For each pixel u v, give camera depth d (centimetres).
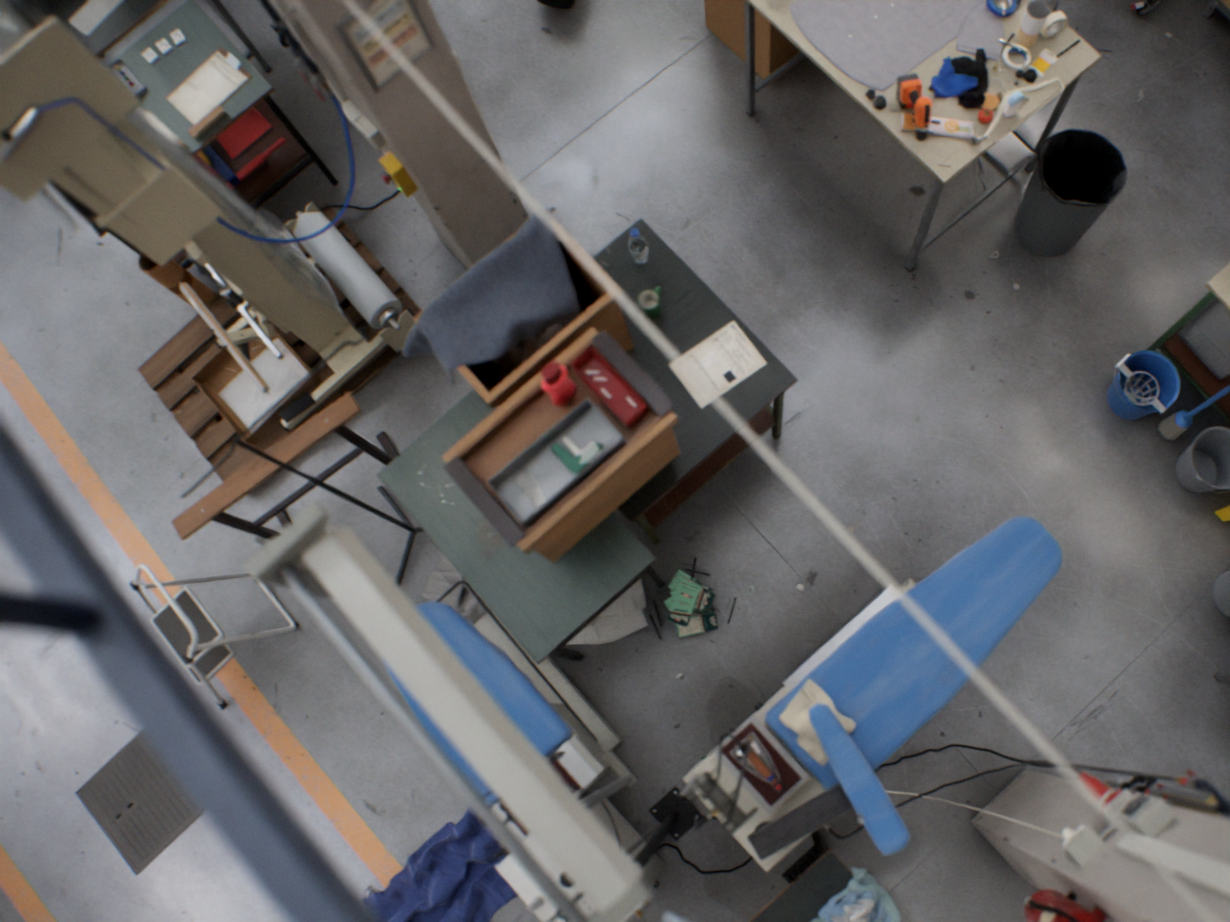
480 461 300.1
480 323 308.5
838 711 335.3
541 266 314.0
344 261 399.5
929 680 336.5
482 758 199.5
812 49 361.5
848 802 321.1
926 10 363.3
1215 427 411.7
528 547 293.1
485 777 199.1
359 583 203.3
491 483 293.7
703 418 356.5
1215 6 451.9
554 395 293.3
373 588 203.2
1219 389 419.2
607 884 196.8
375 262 430.8
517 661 416.2
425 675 201.3
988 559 341.1
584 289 345.8
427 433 355.8
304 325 397.2
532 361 303.1
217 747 110.2
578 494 294.0
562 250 322.7
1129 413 426.5
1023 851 333.3
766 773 317.6
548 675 415.6
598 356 297.8
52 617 102.5
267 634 405.0
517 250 308.9
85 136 225.5
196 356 438.7
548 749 333.8
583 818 202.6
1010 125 358.2
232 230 302.0
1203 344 421.1
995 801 413.4
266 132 423.8
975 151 356.9
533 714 335.0
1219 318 422.5
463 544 351.4
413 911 409.6
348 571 203.6
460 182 361.0
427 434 355.8
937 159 356.4
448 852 415.9
